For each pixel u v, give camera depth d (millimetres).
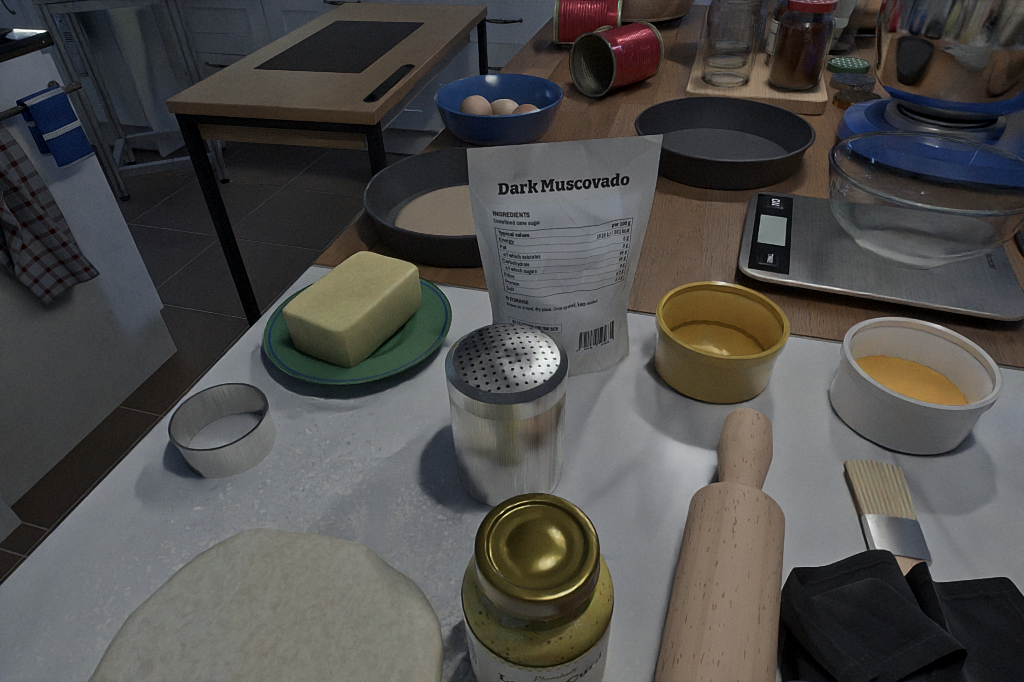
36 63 1426
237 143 3290
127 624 317
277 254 2415
